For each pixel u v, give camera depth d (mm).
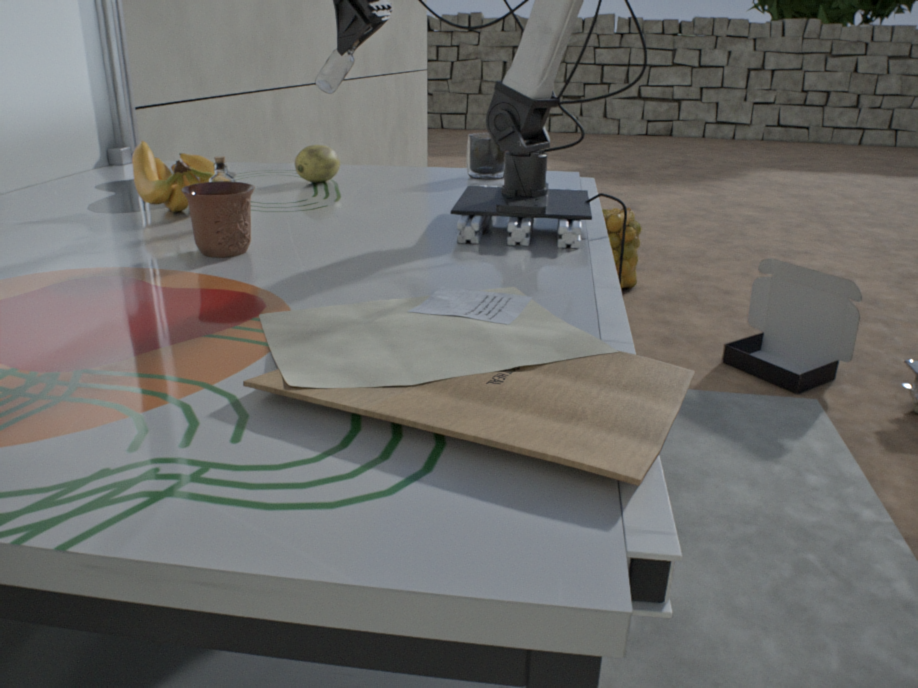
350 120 3752
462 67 10125
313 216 1131
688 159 7902
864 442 2193
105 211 1161
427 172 1536
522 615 352
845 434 2240
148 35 1965
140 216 1127
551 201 1076
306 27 3069
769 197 5914
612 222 3335
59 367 596
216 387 565
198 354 624
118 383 569
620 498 437
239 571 367
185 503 421
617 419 511
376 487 440
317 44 3210
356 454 475
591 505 424
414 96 5097
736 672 1338
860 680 1315
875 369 2706
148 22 1959
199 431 500
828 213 5368
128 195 1286
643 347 2884
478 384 559
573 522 409
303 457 470
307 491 435
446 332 655
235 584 370
